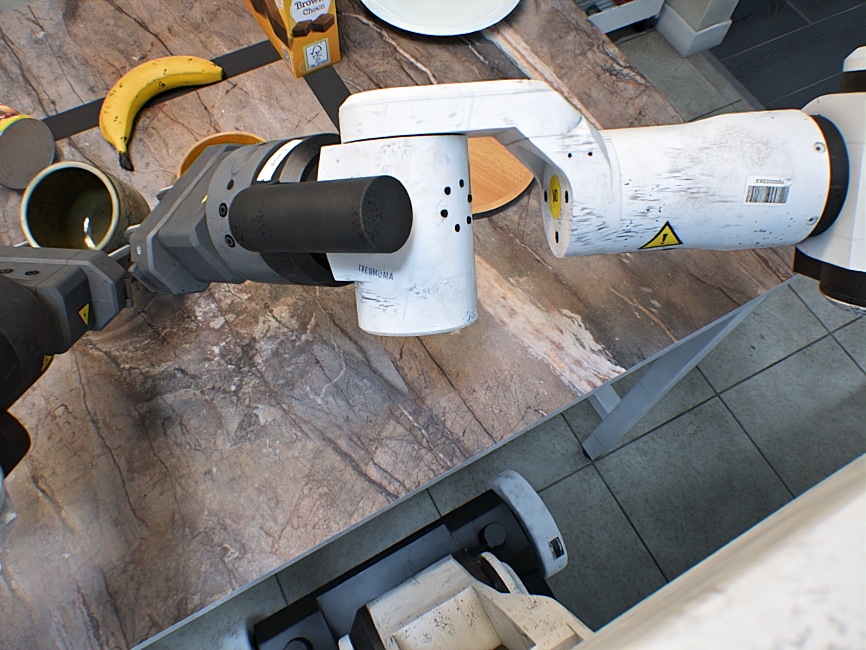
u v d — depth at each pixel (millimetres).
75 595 540
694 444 1419
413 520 1330
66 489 577
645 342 658
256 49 821
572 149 320
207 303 662
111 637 527
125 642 526
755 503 1367
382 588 1094
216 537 563
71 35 822
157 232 430
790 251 712
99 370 627
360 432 608
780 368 1505
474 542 1111
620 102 801
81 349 636
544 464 1389
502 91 313
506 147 376
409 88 314
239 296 667
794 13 2042
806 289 1601
